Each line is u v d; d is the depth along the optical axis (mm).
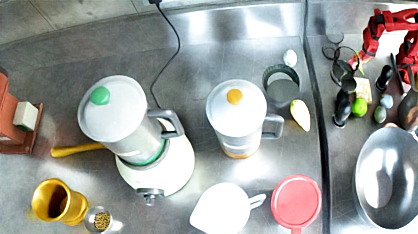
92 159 961
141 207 833
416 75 382
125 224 830
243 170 755
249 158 761
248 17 816
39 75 1221
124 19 943
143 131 590
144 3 827
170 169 718
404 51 525
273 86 796
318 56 772
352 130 648
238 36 901
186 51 982
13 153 1096
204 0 832
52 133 1070
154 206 819
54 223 921
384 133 523
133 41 1017
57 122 1081
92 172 942
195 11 844
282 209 595
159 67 1000
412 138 457
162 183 734
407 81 566
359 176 582
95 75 1098
